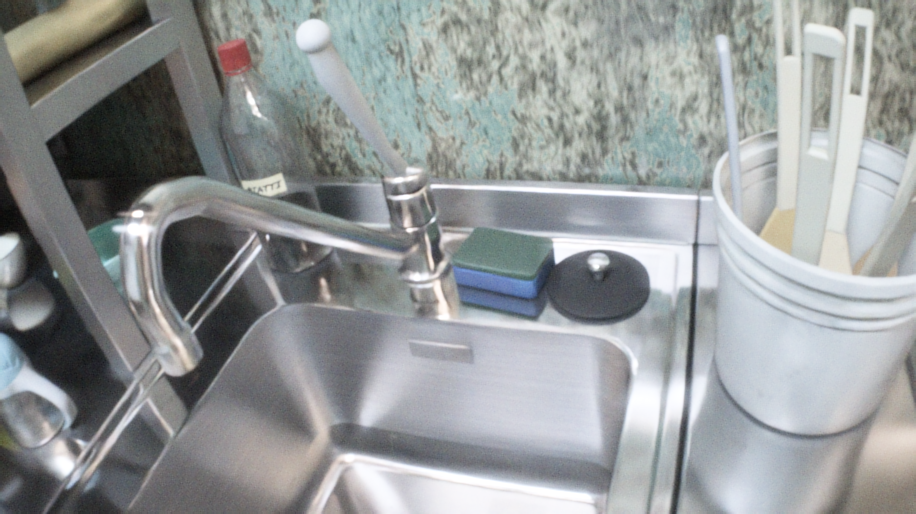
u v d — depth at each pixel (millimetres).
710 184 645
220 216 378
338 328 701
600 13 572
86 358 666
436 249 686
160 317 327
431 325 650
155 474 529
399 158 619
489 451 753
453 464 787
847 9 479
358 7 645
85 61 575
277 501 716
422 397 728
